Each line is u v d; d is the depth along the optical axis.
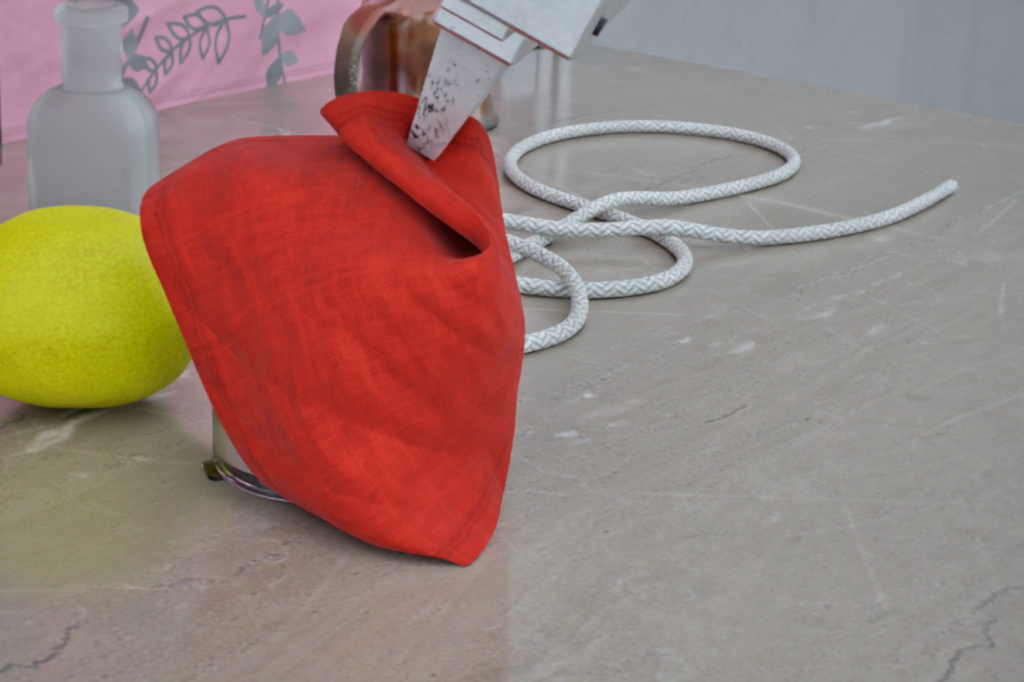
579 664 0.529
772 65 2.001
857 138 1.138
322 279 0.573
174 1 1.129
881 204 0.998
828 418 0.709
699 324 0.805
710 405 0.717
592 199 0.984
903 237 0.941
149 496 0.622
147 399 0.702
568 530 0.610
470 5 0.542
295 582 0.569
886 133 1.154
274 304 0.583
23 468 0.639
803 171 1.057
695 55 1.866
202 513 0.612
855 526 0.620
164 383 0.681
